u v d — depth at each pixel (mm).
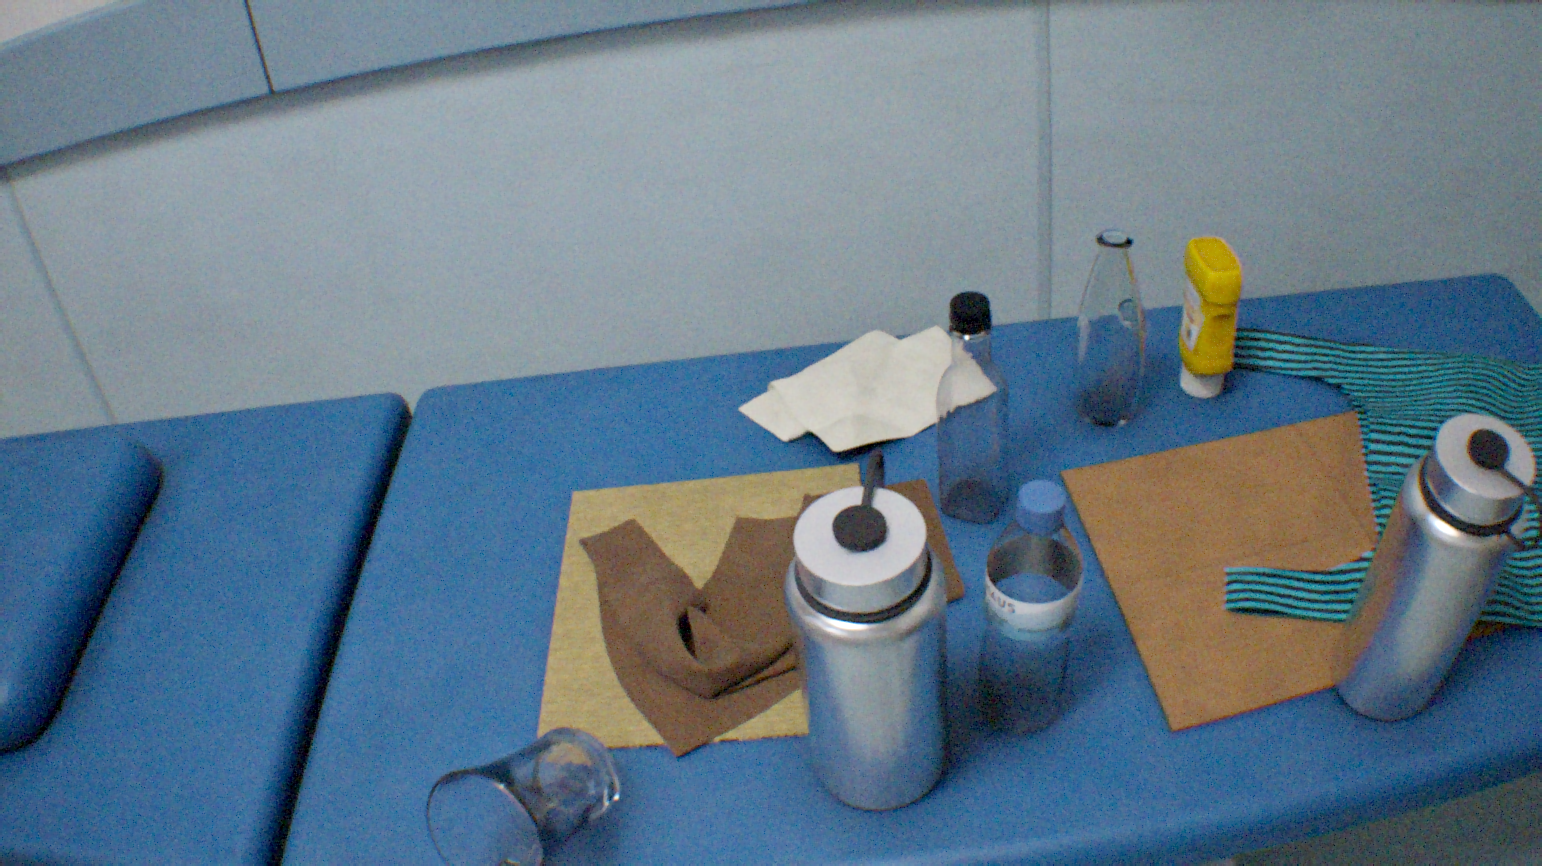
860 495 637
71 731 823
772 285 1278
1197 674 779
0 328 1264
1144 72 1136
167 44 1043
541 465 1065
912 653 621
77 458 1047
